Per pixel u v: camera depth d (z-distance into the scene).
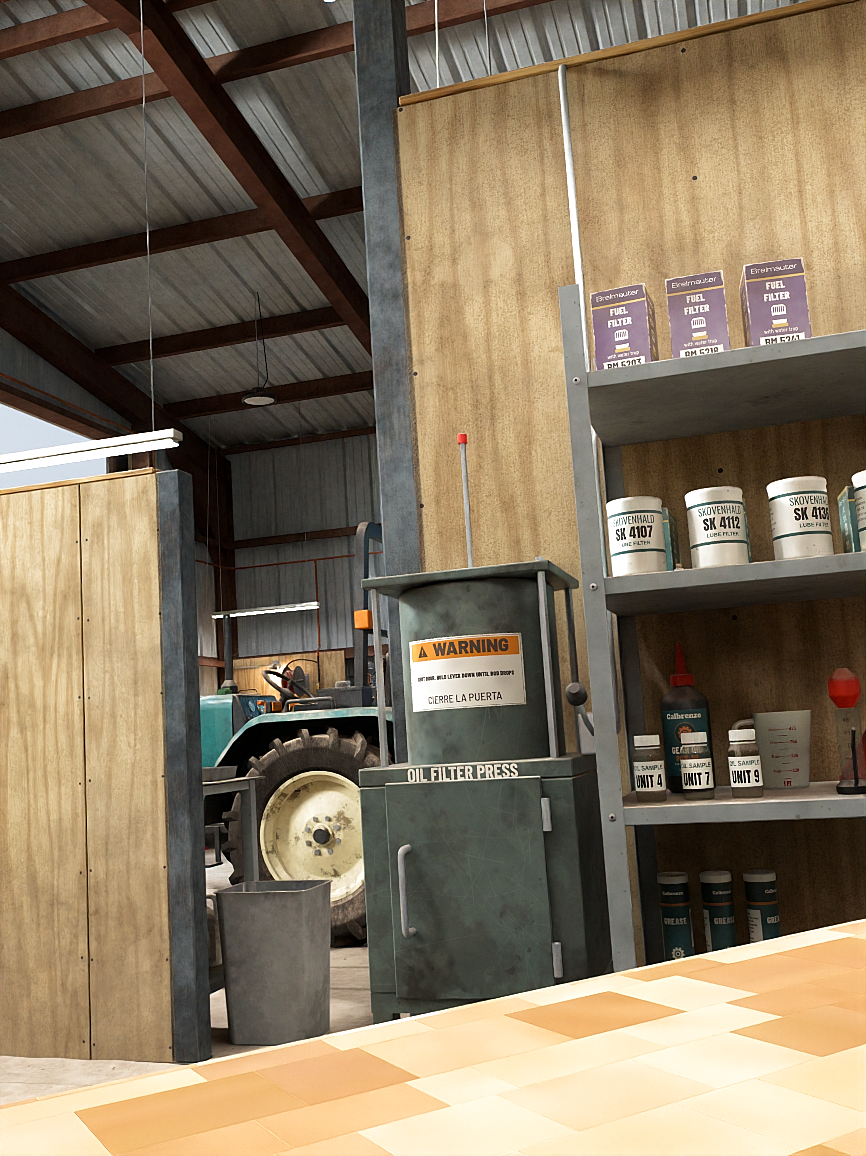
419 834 1.774
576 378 1.788
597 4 6.682
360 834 5.551
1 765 3.928
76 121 7.604
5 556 4.023
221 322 10.202
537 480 2.230
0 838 3.896
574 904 1.703
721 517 1.778
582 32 6.893
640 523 1.815
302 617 12.381
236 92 7.354
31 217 8.633
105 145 7.840
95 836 3.786
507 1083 0.417
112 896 3.742
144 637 3.817
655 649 2.124
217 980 3.925
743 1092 0.391
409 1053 0.464
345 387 11.190
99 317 10.114
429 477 2.298
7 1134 0.396
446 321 2.326
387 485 2.324
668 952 1.940
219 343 10.165
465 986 1.725
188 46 6.685
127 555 3.874
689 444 2.149
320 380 11.281
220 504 12.590
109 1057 3.678
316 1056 0.469
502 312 2.292
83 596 3.907
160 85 7.132
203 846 3.757
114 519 3.906
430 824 1.770
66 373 10.053
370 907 1.797
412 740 1.892
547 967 1.692
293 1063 0.461
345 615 12.212
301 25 6.811
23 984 3.804
